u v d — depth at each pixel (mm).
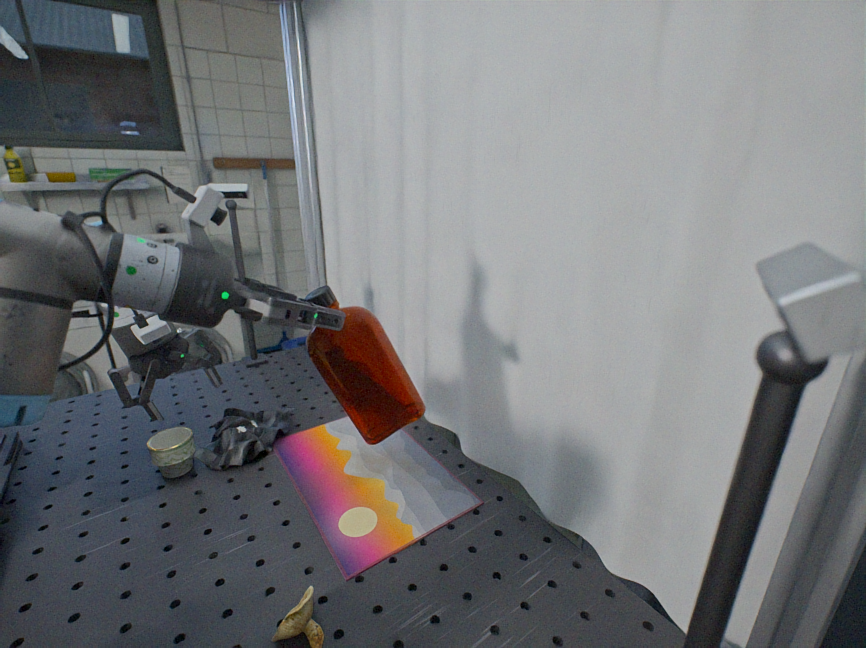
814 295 155
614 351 512
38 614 508
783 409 201
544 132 539
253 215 2800
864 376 290
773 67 340
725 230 389
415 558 583
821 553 337
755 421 211
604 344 518
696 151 388
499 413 717
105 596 530
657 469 489
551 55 508
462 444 810
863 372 290
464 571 564
